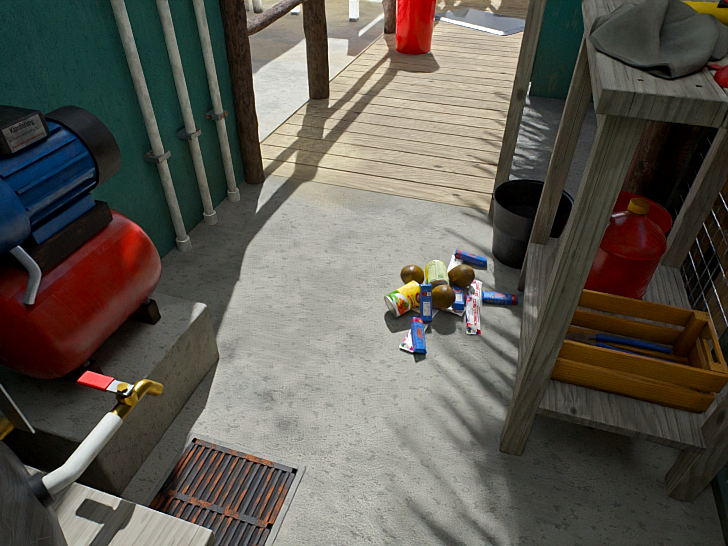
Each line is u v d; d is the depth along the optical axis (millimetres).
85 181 968
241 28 1781
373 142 2507
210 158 1907
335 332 1474
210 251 1778
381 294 1609
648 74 669
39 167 870
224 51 1858
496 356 1409
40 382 1071
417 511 1065
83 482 1106
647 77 659
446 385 1327
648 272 1192
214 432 1208
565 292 851
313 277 1672
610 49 742
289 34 4125
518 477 1128
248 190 2118
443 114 2807
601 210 744
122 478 1075
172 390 1196
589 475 1133
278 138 2532
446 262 1745
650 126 1568
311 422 1233
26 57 1128
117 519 692
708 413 1037
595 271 1231
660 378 998
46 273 924
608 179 713
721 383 961
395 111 2833
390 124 2687
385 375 1351
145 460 1149
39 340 900
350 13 4462
